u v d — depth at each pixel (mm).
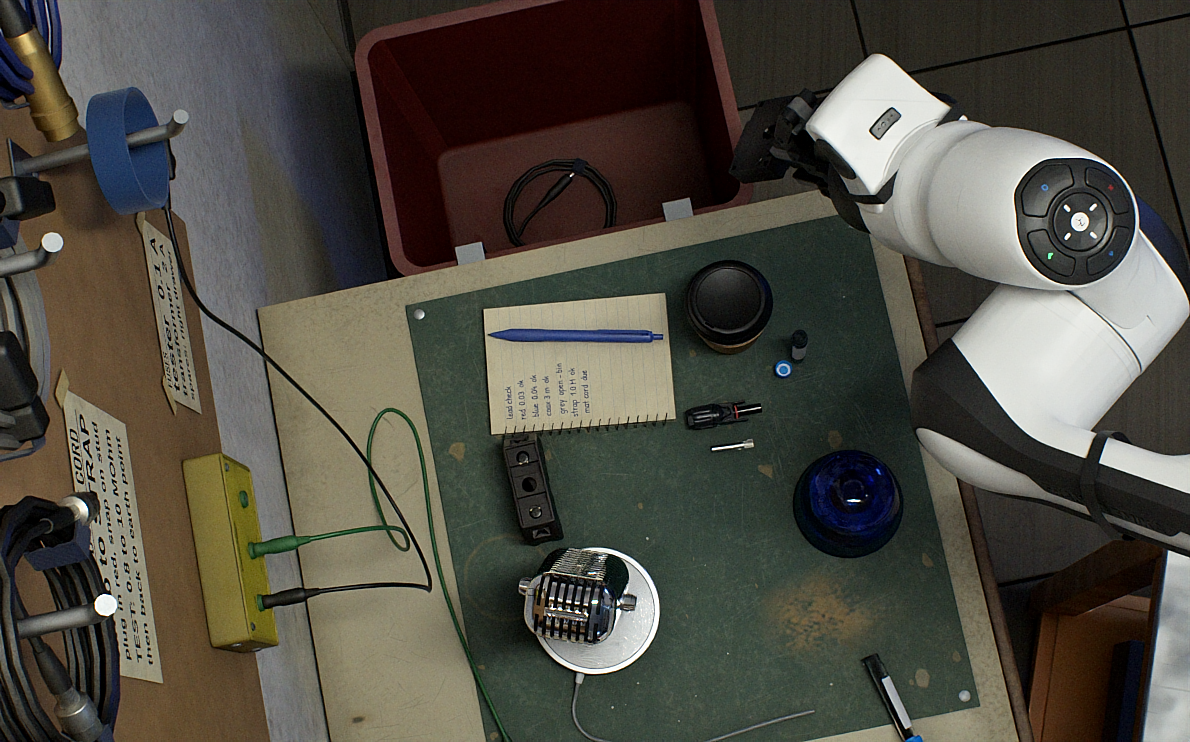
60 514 776
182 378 1263
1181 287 1114
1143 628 2240
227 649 1224
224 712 1195
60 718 748
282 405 1606
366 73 1718
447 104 1893
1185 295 1118
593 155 1995
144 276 1227
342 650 1564
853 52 2558
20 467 925
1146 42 2525
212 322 1467
